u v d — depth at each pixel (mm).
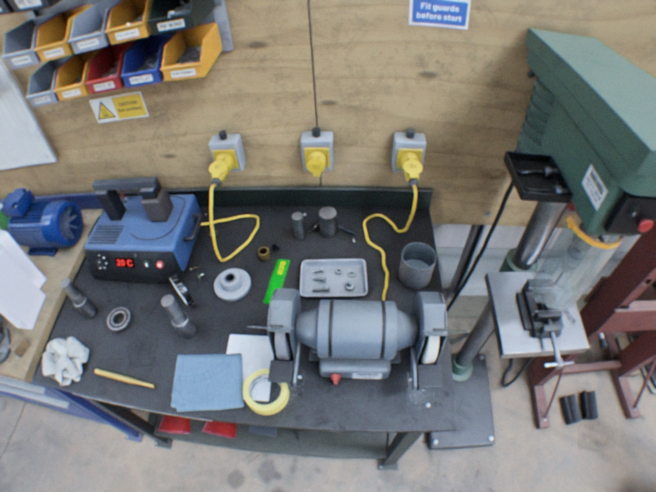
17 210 1096
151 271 1086
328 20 831
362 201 1260
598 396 1577
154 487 1479
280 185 1270
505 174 1142
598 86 541
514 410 1613
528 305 951
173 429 1488
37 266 1208
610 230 580
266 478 1516
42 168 1254
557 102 706
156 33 700
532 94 825
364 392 880
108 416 1410
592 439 1445
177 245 1077
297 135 1110
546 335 883
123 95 1013
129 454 1581
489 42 818
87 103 1033
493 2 734
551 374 1514
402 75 930
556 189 684
